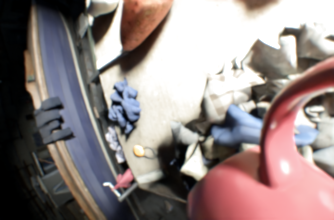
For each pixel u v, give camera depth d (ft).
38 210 14.344
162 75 0.797
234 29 0.476
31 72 2.238
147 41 0.790
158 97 0.864
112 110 1.142
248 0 0.383
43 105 1.923
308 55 0.263
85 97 3.427
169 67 0.751
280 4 0.304
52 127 1.950
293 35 0.289
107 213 2.584
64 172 2.435
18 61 15.509
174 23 0.644
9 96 14.446
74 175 2.185
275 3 0.316
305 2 0.227
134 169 1.339
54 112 1.967
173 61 0.723
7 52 11.846
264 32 0.398
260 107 0.302
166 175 0.982
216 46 0.555
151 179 1.108
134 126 1.111
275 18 0.344
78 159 2.422
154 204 5.993
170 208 4.943
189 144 0.504
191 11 0.564
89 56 5.924
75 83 3.039
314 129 0.226
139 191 6.497
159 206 5.755
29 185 14.744
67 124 2.417
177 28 0.644
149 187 1.271
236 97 0.344
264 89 0.332
